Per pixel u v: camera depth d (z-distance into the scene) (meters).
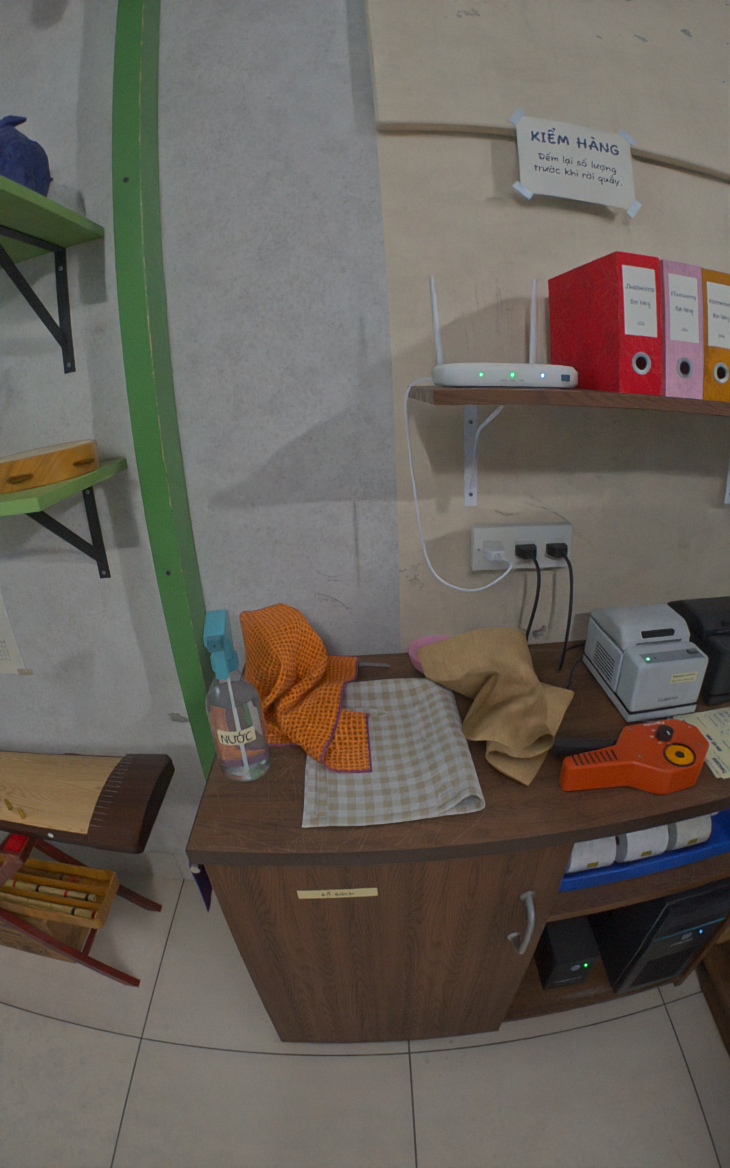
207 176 0.669
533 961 0.942
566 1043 0.782
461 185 0.674
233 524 0.906
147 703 1.059
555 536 0.845
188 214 0.696
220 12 0.526
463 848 0.541
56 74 0.555
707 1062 0.631
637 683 0.671
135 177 0.595
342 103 0.617
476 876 0.571
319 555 0.928
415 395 0.691
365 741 0.709
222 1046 0.843
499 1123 0.640
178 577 0.849
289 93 0.608
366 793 0.624
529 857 0.559
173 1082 0.748
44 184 0.544
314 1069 0.797
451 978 0.688
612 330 0.531
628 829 0.539
